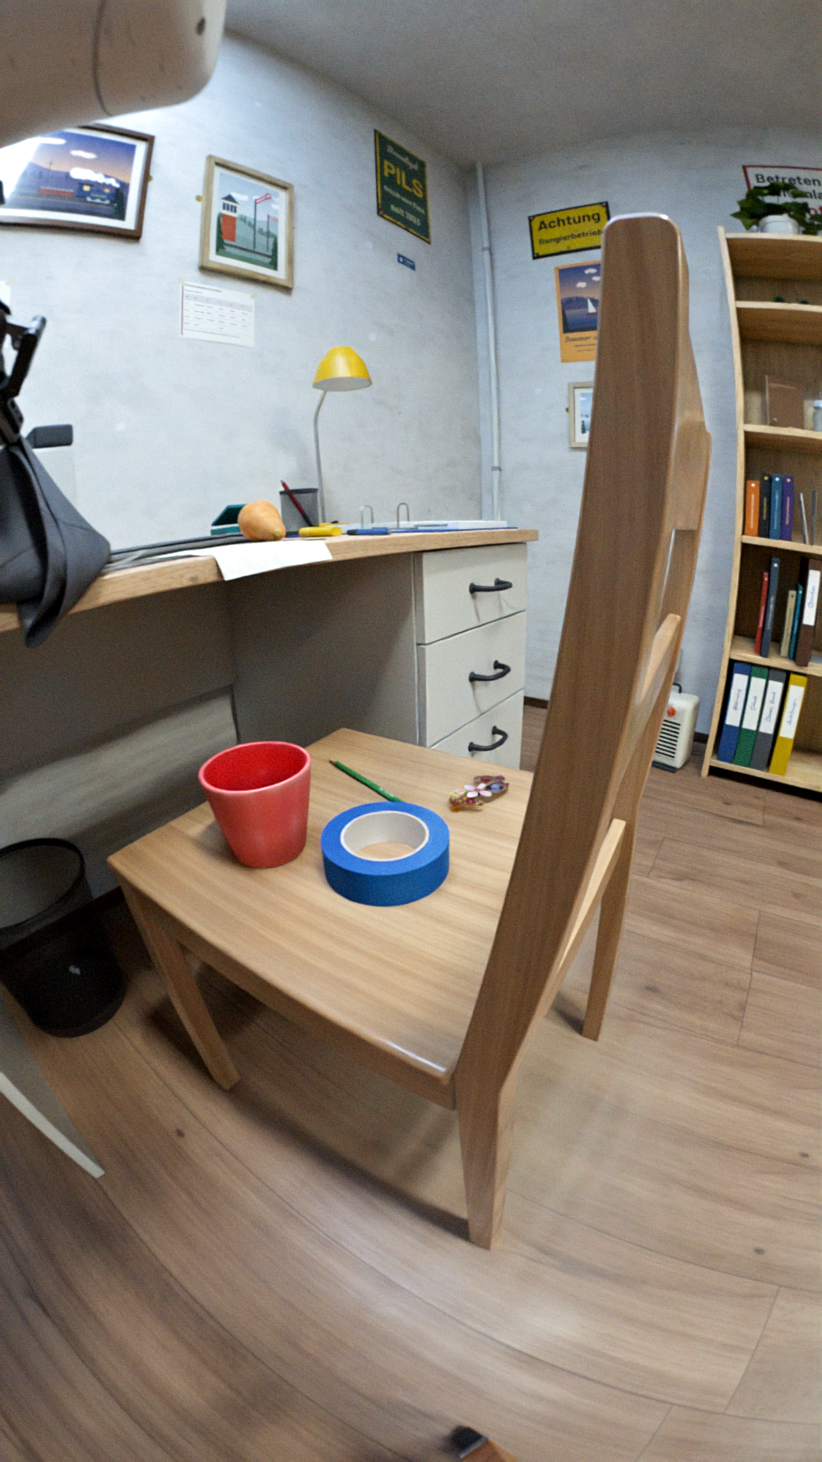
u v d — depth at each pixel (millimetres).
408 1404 218
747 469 1320
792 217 744
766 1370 155
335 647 935
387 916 421
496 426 1750
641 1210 430
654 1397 177
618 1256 376
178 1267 364
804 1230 320
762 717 1317
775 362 1115
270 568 503
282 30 500
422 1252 416
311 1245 422
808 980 725
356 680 930
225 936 396
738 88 520
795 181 729
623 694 151
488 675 945
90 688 875
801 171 691
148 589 415
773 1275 279
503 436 1800
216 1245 405
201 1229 423
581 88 749
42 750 814
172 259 758
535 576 1935
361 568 838
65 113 53
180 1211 443
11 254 499
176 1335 271
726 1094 566
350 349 913
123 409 818
